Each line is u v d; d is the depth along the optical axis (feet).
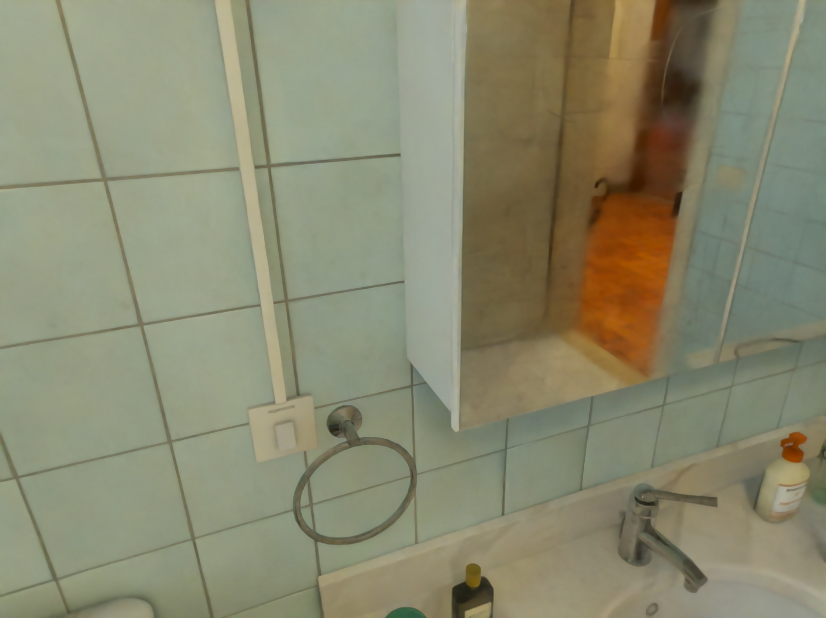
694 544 3.286
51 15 1.609
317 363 2.335
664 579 3.099
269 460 2.432
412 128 1.966
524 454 2.995
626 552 3.172
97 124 1.742
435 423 2.691
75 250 1.853
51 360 1.957
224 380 2.215
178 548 2.436
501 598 2.989
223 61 1.773
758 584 3.152
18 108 1.661
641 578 3.086
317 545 2.718
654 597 3.156
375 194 2.146
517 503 3.125
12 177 1.718
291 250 2.111
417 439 2.688
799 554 3.218
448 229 1.832
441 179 1.816
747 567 3.148
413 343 2.359
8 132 1.674
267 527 2.565
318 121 1.970
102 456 2.156
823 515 3.472
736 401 3.493
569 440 3.081
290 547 2.659
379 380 2.479
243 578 2.627
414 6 1.781
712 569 3.154
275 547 2.626
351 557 2.826
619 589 3.027
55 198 1.778
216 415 2.260
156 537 2.376
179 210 1.918
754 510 3.513
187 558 2.472
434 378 2.198
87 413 2.071
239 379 2.236
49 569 2.258
